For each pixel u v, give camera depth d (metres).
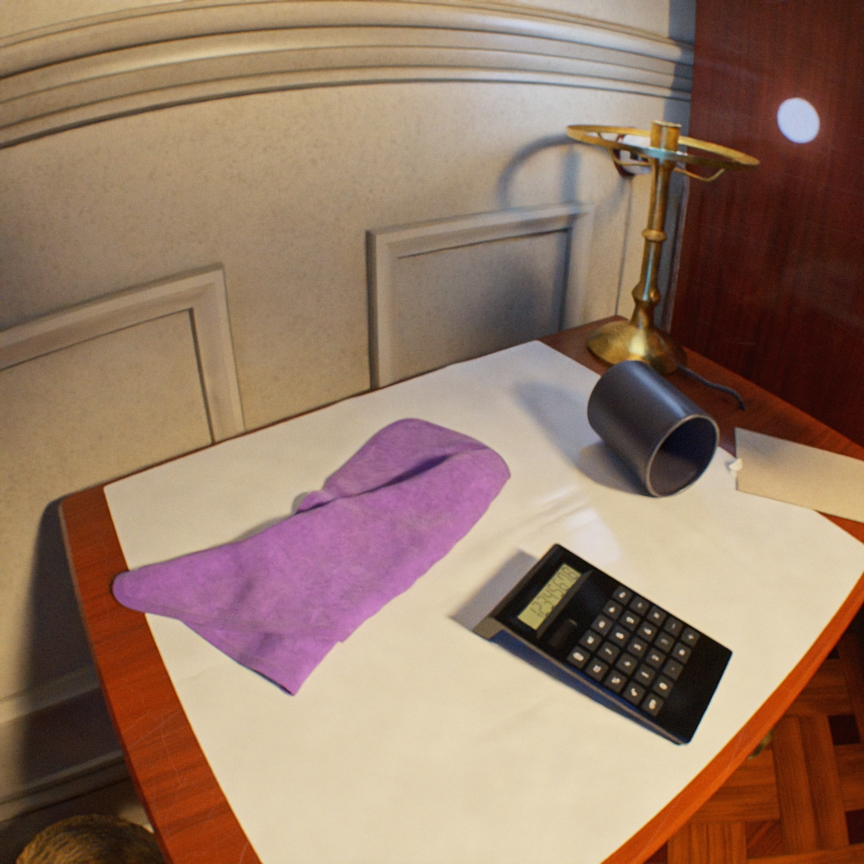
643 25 0.704
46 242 0.445
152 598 0.408
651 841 0.270
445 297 0.735
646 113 0.785
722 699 0.343
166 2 0.403
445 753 0.324
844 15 0.493
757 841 0.796
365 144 0.583
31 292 0.456
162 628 0.391
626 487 0.525
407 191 0.638
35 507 0.540
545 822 0.285
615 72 0.699
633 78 0.724
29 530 0.545
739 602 0.411
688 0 0.725
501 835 0.280
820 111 0.586
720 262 0.808
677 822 0.279
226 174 0.518
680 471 0.531
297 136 0.539
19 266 0.438
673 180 0.885
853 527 0.474
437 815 0.291
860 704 0.994
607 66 0.684
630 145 0.537
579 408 0.635
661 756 0.314
